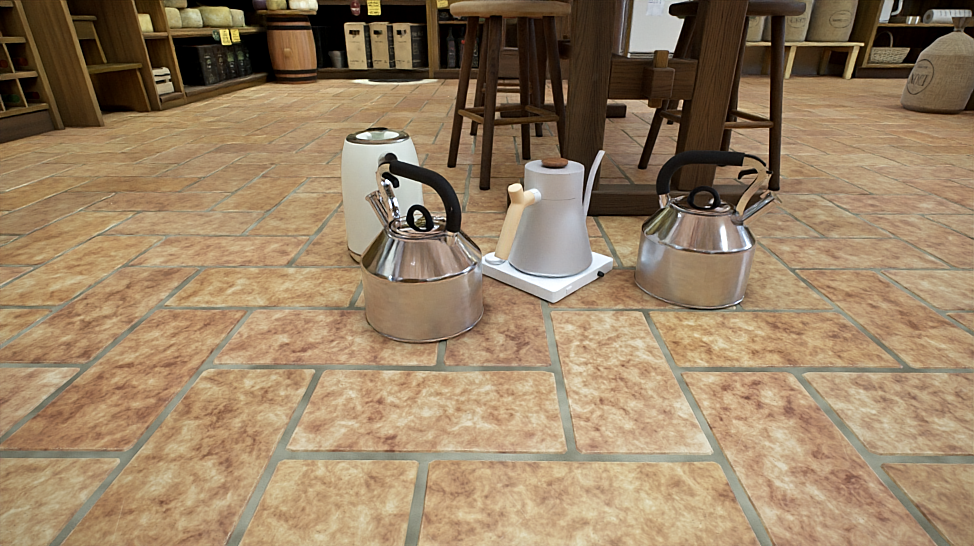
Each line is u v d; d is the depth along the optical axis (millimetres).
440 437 565
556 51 1369
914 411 603
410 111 2653
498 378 660
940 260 993
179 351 713
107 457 541
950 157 1751
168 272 939
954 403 616
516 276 873
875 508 483
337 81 4013
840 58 4442
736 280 807
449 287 708
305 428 578
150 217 1205
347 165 897
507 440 561
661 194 851
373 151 875
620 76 1084
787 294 864
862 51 4177
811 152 1817
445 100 3030
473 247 758
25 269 950
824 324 778
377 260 714
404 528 464
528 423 585
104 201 1312
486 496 495
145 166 1633
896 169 1606
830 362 691
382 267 705
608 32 1046
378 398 624
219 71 3295
